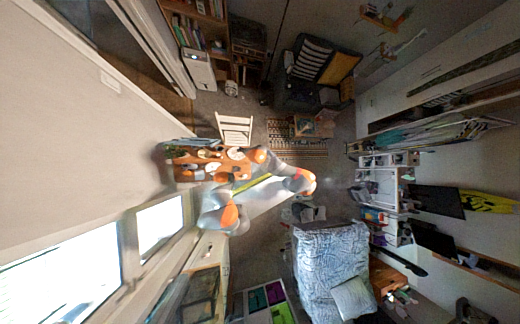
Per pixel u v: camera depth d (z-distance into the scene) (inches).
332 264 66.88
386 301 75.44
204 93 68.32
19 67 12.81
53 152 14.84
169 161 39.37
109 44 56.36
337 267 67.74
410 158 74.09
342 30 51.70
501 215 54.42
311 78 64.78
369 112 88.48
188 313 30.72
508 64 42.82
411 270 75.36
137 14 30.67
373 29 51.63
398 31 52.66
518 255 51.47
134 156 26.30
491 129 55.57
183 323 30.48
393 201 92.83
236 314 62.91
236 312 63.82
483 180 58.03
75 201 16.56
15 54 12.61
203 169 42.90
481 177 58.47
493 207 53.47
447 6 44.85
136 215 32.53
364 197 90.82
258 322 59.98
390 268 89.65
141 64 59.92
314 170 90.89
